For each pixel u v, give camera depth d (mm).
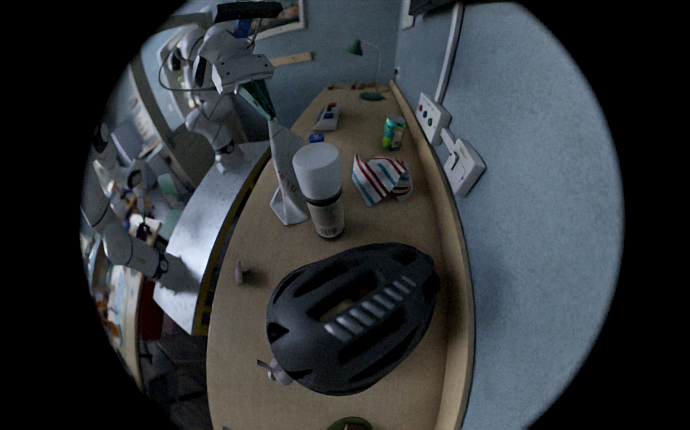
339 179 222
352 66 969
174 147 642
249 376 184
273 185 439
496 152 189
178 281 370
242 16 76
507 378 77
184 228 517
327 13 544
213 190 636
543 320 72
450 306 262
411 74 581
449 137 315
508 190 170
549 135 78
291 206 376
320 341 111
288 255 332
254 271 309
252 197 416
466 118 259
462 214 302
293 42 750
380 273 161
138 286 304
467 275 241
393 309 135
